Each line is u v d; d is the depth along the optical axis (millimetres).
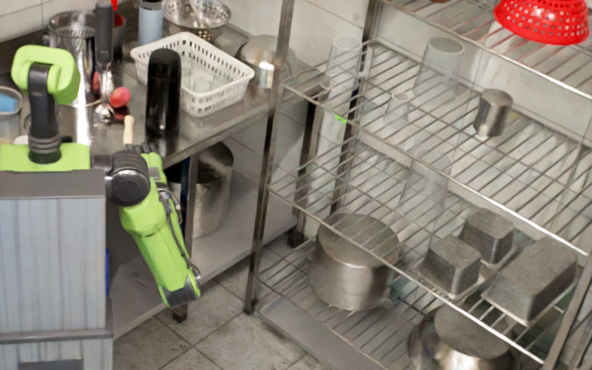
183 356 3186
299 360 3242
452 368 2907
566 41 2335
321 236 3179
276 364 3212
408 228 3395
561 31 2322
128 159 1961
